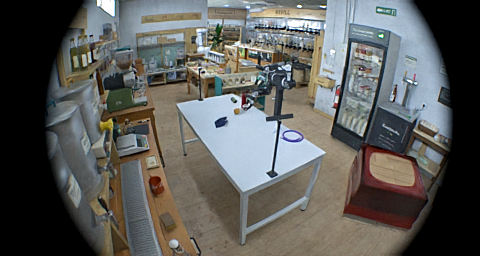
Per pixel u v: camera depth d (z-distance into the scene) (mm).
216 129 1868
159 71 5479
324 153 1576
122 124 1816
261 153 1557
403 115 2110
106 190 672
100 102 1203
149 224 850
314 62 4250
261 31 9949
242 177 1301
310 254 1445
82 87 710
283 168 1399
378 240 1460
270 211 1929
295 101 4852
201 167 2520
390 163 1858
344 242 1519
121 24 4626
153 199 1032
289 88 1936
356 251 1401
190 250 771
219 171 2474
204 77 3589
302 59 7949
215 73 3877
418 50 2072
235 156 1508
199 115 2124
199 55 6002
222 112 2216
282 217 1857
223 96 2682
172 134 3212
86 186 574
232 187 2232
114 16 3511
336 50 3348
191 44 6128
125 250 689
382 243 1415
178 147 2888
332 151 2948
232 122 2010
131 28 4860
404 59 2335
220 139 1715
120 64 1835
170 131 3296
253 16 9787
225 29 9717
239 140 1715
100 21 2047
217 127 1886
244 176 1311
